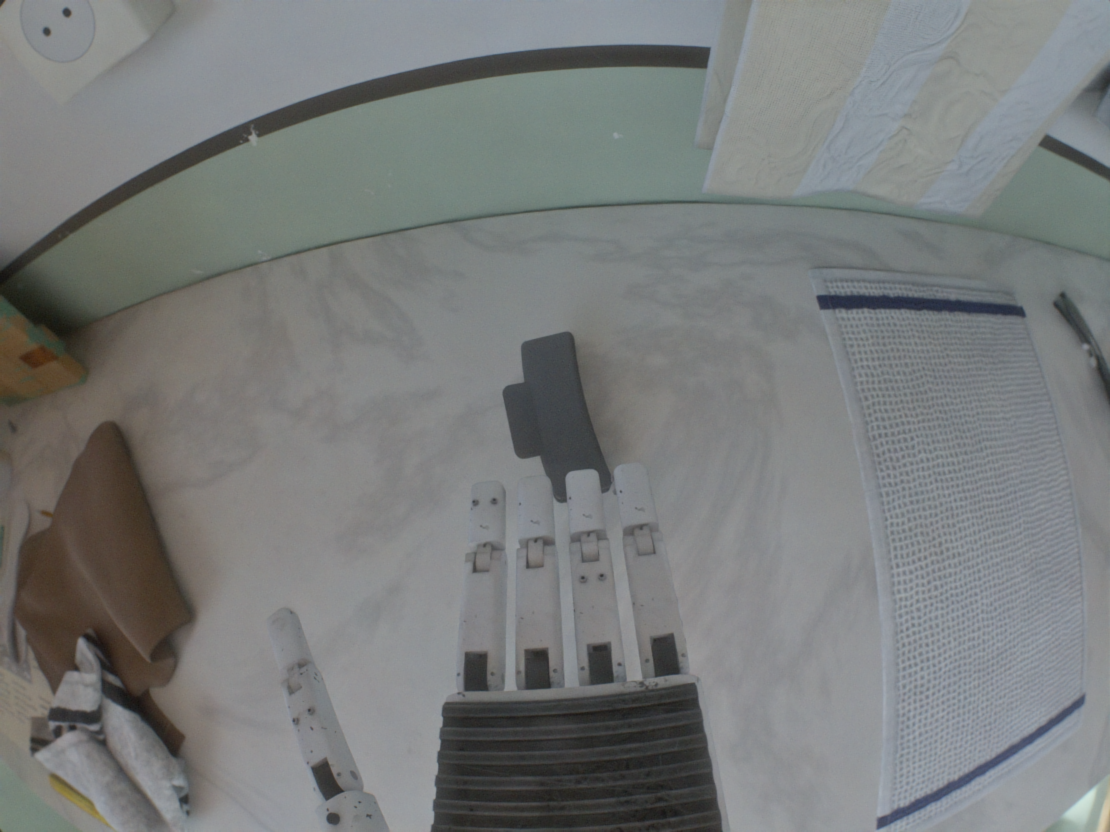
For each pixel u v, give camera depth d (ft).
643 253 1.001
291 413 0.937
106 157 0.588
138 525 0.795
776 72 0.491
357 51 0.587
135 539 0.772
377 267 1.040
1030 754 0.531
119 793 0.511
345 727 0.725
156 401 0.983
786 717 0.686
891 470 0.805
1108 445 0.751
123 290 1.044
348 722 0.729
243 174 0.792
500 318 0.970
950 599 0.706
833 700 0.685
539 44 0.630
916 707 0.644
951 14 0.317
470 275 1.010
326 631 0.789
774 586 0.768
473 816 0.273
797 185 0.723
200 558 0.844
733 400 0.883
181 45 0.446
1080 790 0.430
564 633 0.771
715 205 1.038
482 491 0.585
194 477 0.906
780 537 0.795
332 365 0.965
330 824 0.283
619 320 0.951
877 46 0.396
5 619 0.724
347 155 0.821
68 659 0.685
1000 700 0.606
